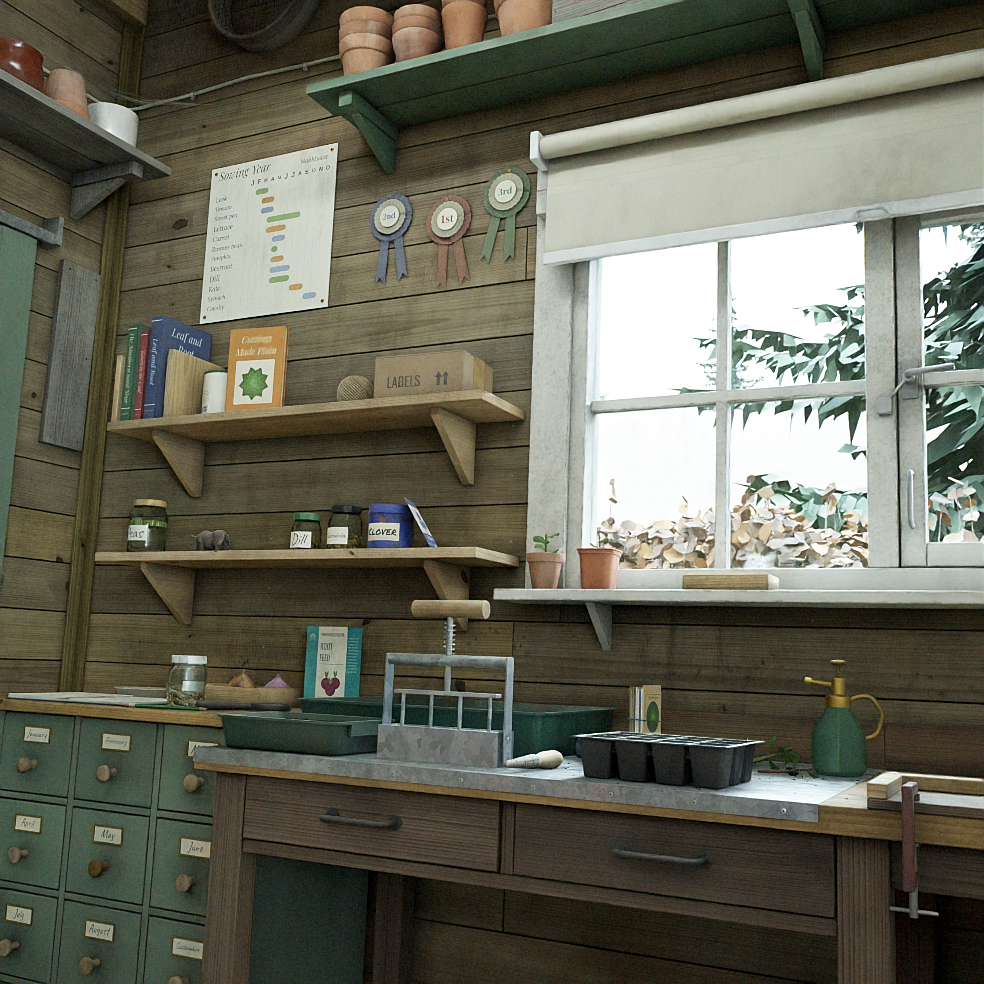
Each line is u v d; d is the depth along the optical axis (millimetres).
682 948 1926
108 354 2796
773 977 1852
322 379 2482
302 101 2638
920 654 1824
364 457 2396
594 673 2078
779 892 1325
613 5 2055
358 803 1611
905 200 1878
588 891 1438
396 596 2304
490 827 1510
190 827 1955
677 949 1930
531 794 1457
